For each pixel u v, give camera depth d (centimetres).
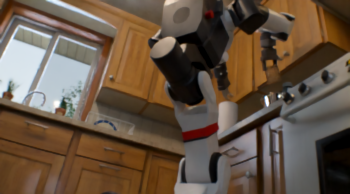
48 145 169.0
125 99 245.8
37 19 273.5
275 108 127.6
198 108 117.2
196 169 109.2
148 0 287.1
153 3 289.6
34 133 168.6
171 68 100.3
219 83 179.7
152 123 269.8
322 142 92.0
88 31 282.2
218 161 108.1
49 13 272.7
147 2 289.5
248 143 143.4
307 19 175.1
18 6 262.3
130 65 248.9
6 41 259.5
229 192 146.0
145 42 266.1
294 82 192.0
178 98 112.7
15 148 161.0
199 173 108.3
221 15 121.5
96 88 260.6
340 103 89.7
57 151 169.7
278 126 126.4
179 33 114.2
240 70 234.2
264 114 133.7
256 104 223.3
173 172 196.9
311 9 173.2
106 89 235.1
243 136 149.4
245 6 121.8
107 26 295.9
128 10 302.5
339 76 93.6
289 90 119.8
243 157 143.7
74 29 279.1
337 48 158.7
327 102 95.0
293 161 101.3
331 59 167.3
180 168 114.9
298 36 177.8
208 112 109.2
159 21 310.0
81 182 168.7
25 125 168.3
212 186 102.8
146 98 241.6
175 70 101.1
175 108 116.7
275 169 120.5
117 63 244.2
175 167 198.3
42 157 165.0
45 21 274.6
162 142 266.0
